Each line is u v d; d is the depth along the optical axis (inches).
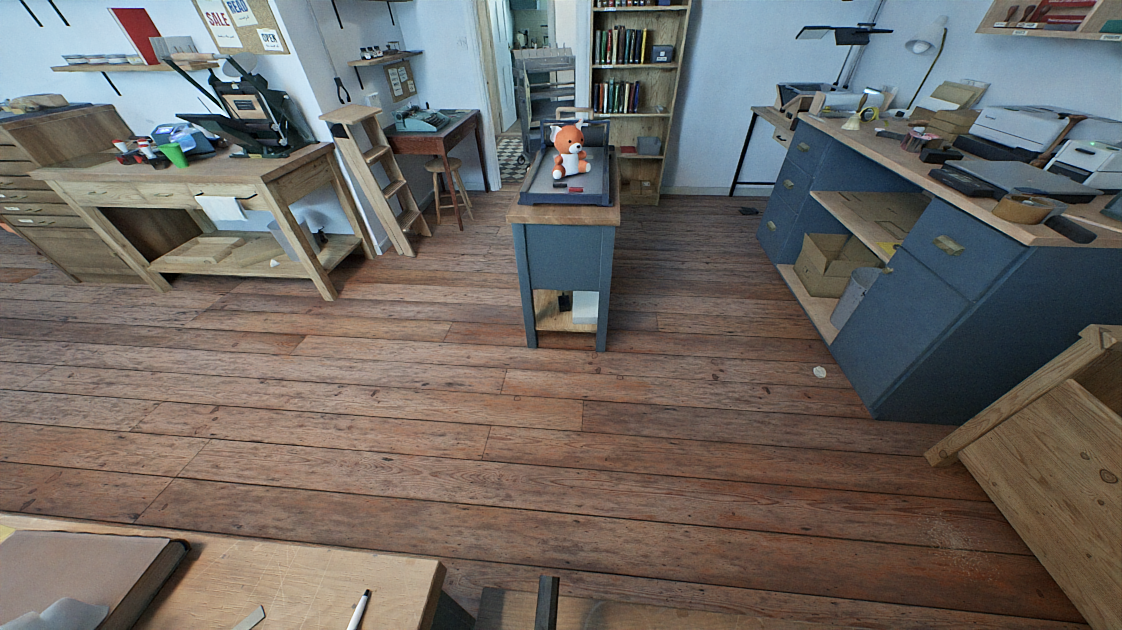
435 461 55.65
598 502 50.64
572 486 52.40
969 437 48.59
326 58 80.33
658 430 59.17
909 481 52.23
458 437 58.75
